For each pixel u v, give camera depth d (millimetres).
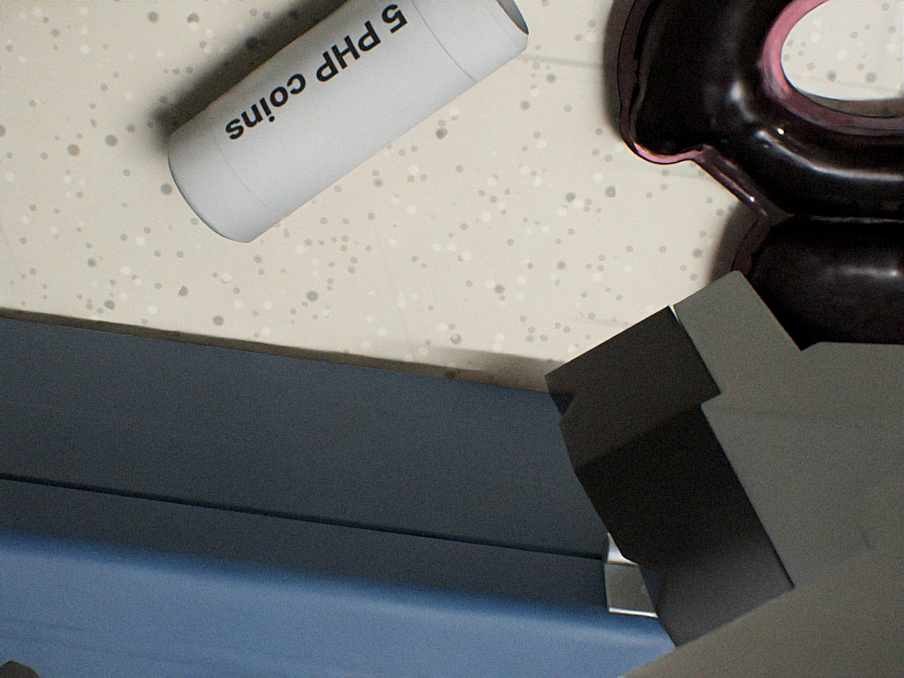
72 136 286
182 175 264
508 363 304
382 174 287
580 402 89
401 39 249
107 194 291
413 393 293
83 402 273
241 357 297
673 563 84
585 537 255
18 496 243
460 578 239
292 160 259
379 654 238
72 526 237
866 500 63
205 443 266
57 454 256
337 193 289
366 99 254
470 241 292
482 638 236
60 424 265
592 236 291
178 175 264
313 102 255
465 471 269
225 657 238
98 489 249
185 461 260
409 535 248
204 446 265
